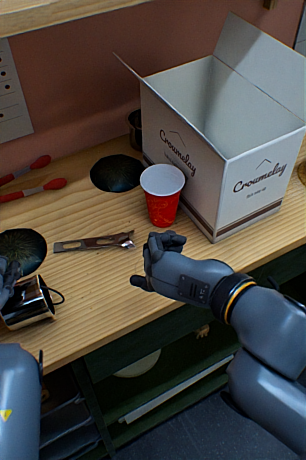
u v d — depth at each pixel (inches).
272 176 28.97
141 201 34.13
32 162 36.82
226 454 54.20
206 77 33.78
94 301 28.39
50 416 41.62
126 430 52.85
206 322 34.82
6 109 31.94
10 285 24.49
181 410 54.91
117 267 30.11
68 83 33.26
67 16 19.62
